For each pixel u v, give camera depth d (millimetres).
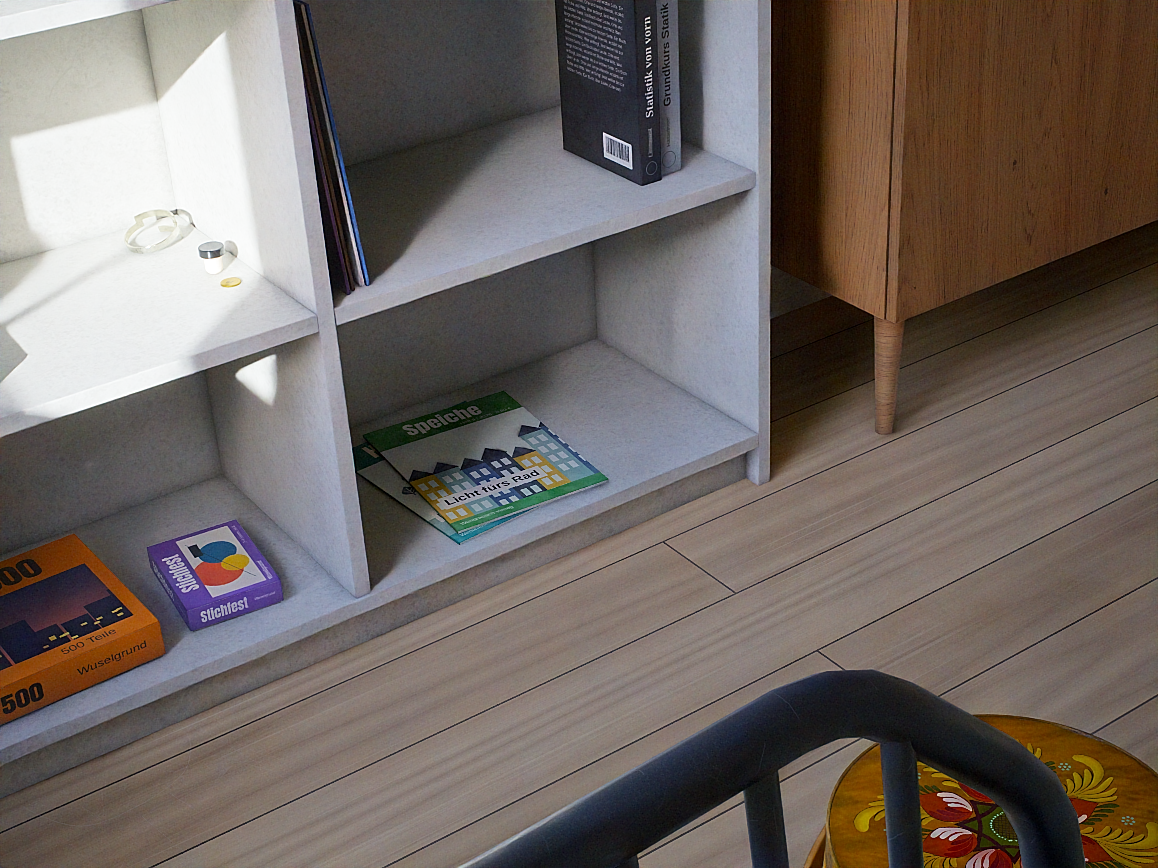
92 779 1909
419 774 1890
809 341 2706
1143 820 1365
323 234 1825
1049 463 2367
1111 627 2051
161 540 2165
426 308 2380
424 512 2181
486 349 2466
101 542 2167
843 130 2257
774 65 2328
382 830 1818
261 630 1993
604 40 2082
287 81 1735
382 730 1956
